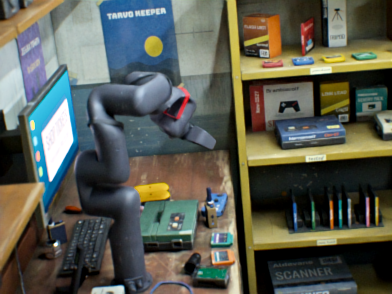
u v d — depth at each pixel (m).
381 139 2.622
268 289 3.003
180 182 2.676
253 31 2.614
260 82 2.815
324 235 2.673
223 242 2.158
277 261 3.012
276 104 2.793
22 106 2.315
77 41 2.835
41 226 1.825
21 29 1.452
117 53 2.845
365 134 2.689
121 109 1.806
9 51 2.221
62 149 2.080
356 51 2.595
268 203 2.989
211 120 2.935
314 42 2.707
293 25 2.800
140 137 2.965
